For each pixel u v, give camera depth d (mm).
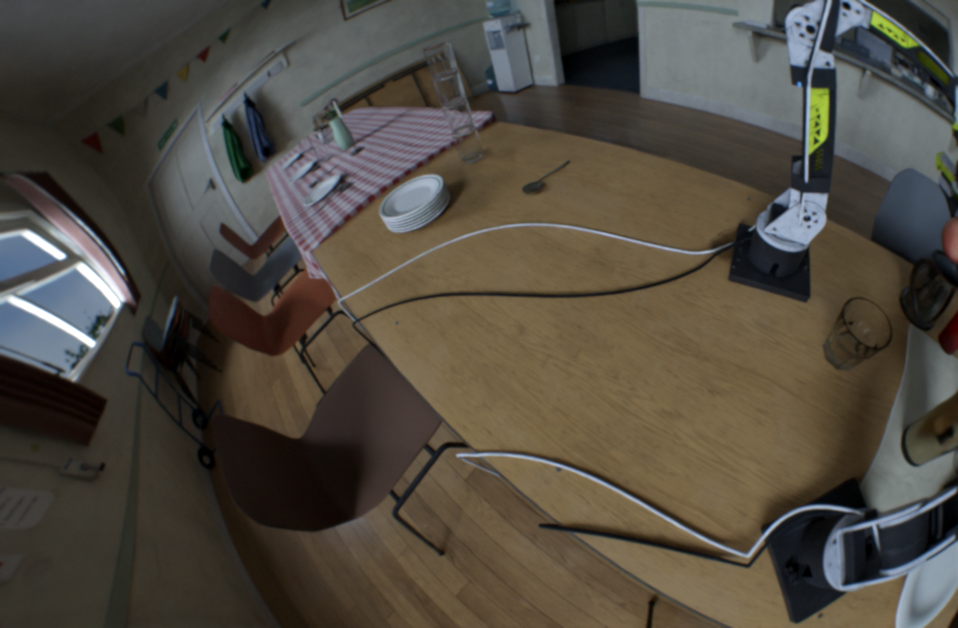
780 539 286
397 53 2441
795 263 477
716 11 1841
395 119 1277
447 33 2732
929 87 1029
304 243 733
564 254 590
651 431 396
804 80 268
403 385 770
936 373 373
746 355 444
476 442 403
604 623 730
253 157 1719
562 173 758
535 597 789
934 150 1442
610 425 406
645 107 2712
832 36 210
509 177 773
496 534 915
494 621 735
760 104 2277
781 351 441
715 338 465
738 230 572
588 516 342
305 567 746
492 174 793
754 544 301
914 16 1559
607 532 330
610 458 381
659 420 404
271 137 1803
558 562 857
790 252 455
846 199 1772
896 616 159
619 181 717
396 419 717
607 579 817
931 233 725
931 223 709
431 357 485
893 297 473
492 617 744
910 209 743
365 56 2176
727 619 251
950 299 359
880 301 472
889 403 368
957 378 356
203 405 1193
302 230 773
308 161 1245
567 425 410
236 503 272
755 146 2186
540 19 2726
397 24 2206
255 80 1221
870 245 552
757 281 499
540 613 756
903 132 1578
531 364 466
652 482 359
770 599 256
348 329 1470
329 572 764
